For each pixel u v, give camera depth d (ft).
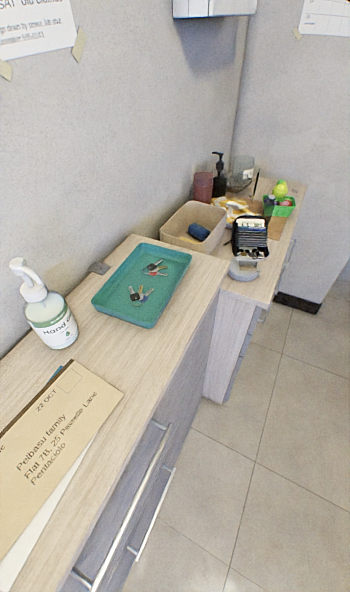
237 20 2.680
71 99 1.275
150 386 1.240
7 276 1.279
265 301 2.219
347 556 3.008
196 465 3.680
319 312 5.462
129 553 2.333
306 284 5.037
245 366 4.686
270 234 2.859
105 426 1.125
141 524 2.425
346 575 2.889
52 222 1.417
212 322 2.266
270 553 3.060
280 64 3.091
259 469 3.624
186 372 1.902
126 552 2.149
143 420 1.137
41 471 1.006
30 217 1.286
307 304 5.315
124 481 1.302
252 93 3.405
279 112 3.409
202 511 3.339
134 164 1.908
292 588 2.853
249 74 3.287
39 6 1.003
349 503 3.345
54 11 1.063
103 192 1.707
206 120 2.803
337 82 2.972
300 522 3.237
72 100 1.282
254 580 2.915
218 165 3.039
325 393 4.309
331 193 3.771
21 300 1.401
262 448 3.797
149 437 1.492
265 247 2.601
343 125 3.203
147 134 1.930
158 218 2.544
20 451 1.055
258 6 2.842
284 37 2.920
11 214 1.193
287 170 3.834
